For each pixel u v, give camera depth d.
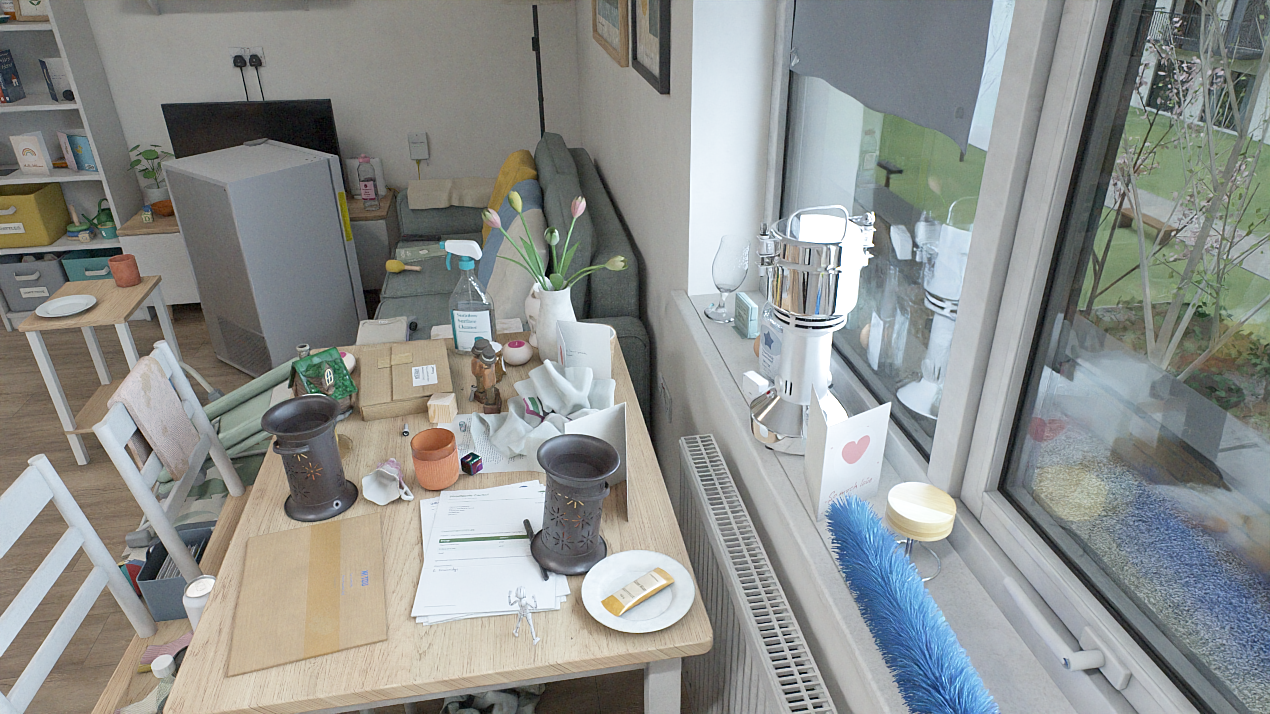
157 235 3.587
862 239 1.208
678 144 1.871
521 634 1.175
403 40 3.798
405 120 3.960
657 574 1.251
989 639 0.992
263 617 1.203
